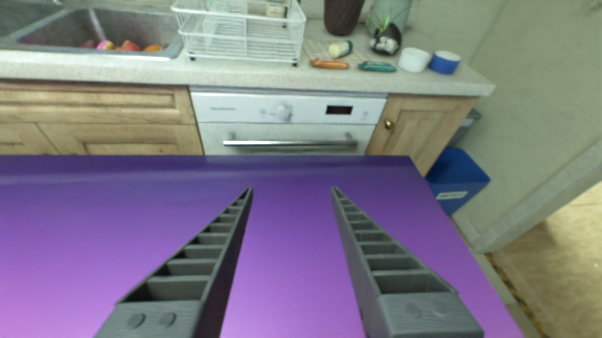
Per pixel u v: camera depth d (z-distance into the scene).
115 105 0.678
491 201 1.291
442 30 1.248
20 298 0.401
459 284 0.506
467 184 1.203
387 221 0.599
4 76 0.559
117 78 0.598
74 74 0.578
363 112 0.795
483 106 1.323
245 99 0.700
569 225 1.617
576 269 1.383
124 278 0.441
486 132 1.309
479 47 1.338
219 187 0.613
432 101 0.823
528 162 1.109
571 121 0.953
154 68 0.595
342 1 0.851
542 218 1.143
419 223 0.606
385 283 0.086
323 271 0.492
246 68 0.654
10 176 0.565
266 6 0.984
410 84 0.732
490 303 0.486
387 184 0.691
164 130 0.753
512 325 0.461
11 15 0.834
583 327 1.160
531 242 1.481
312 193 0.635
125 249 0.477
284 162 0.706
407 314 0.069
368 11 1.116
